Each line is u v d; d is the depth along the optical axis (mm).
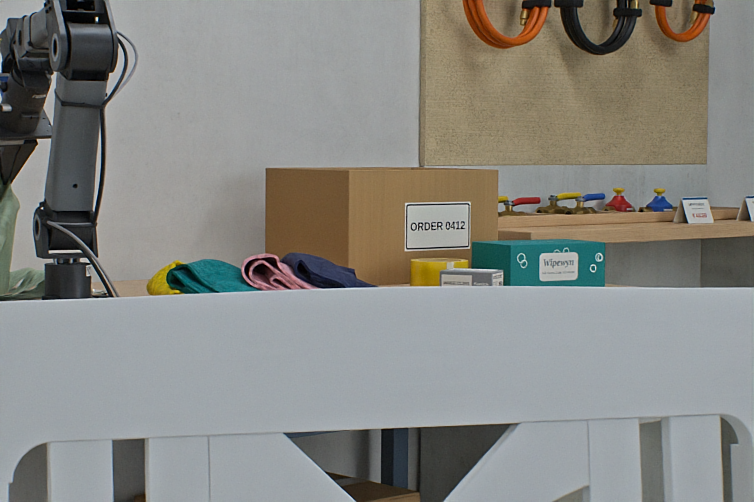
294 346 1233
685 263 4179
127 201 3171
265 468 1225
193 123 3257
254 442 1224
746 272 4117
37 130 2698
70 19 2422
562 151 3881
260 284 2672
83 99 2372
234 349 1220
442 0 3623
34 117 2656
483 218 3229
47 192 2445
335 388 1239
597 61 3941
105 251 3146
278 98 3383
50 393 1182
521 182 3802
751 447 1339
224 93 3299
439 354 1263
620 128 4003
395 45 3572
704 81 4191
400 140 3594
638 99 4038
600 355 1299
